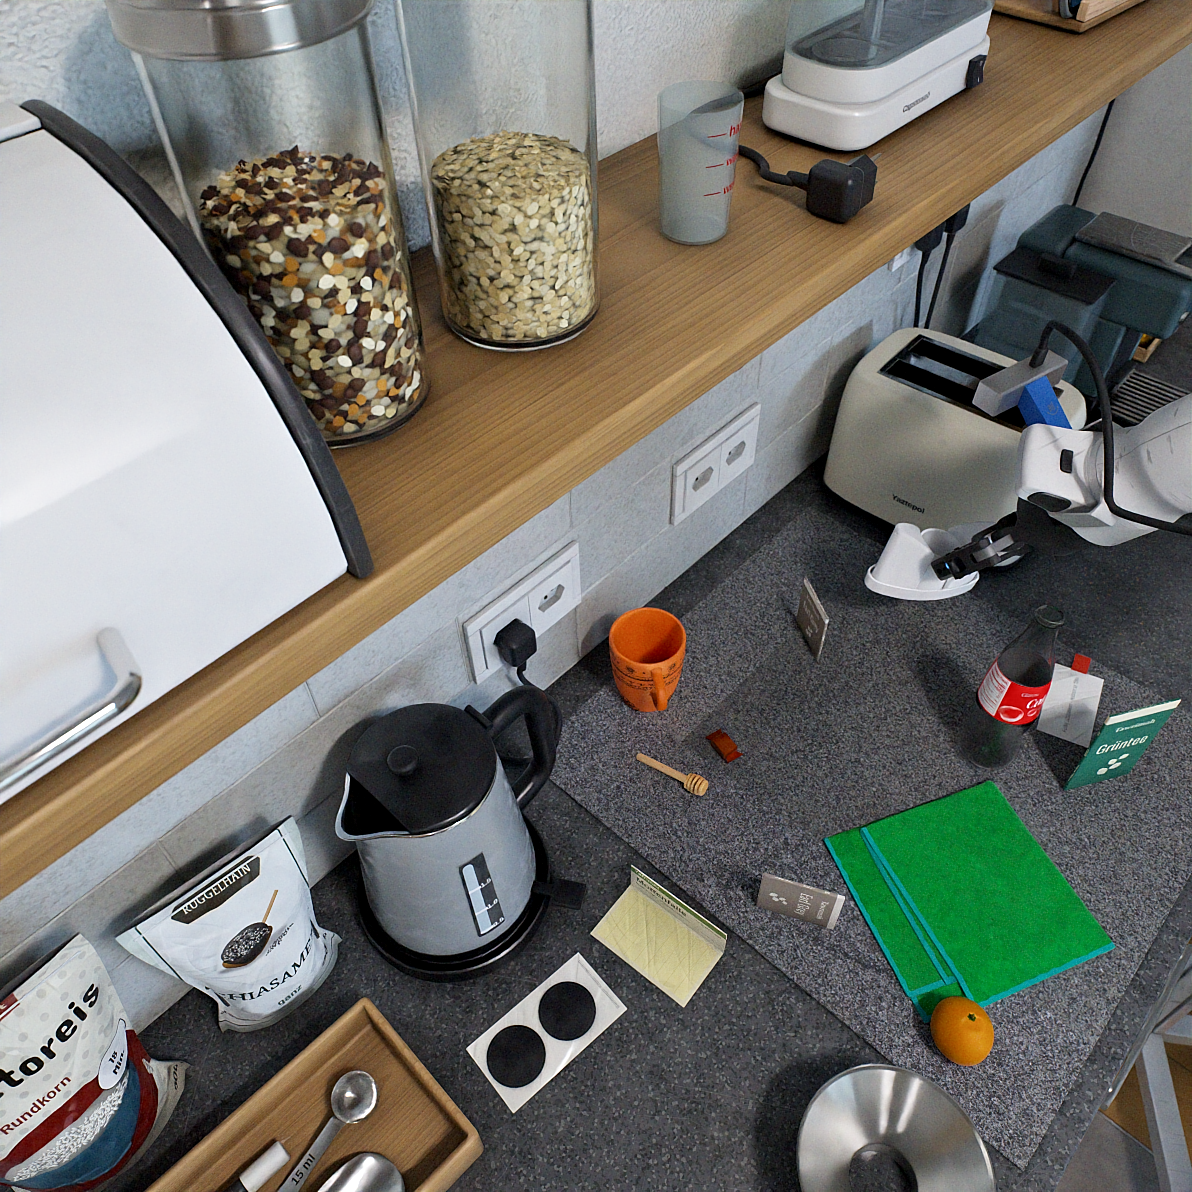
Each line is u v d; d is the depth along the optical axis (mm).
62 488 342
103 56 452
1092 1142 1563
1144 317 1215
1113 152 1517
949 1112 728
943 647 1097
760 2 777
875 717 1036
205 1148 740
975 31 756
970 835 932
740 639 1113
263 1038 833
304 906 793
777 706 1049
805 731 1026
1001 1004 833
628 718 1043
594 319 579
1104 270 1217
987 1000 832
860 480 1211
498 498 476
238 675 405
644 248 635
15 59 427
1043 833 939
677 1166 760
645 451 979
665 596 1166
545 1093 798
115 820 691
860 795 973
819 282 610
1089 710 1033
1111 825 943
